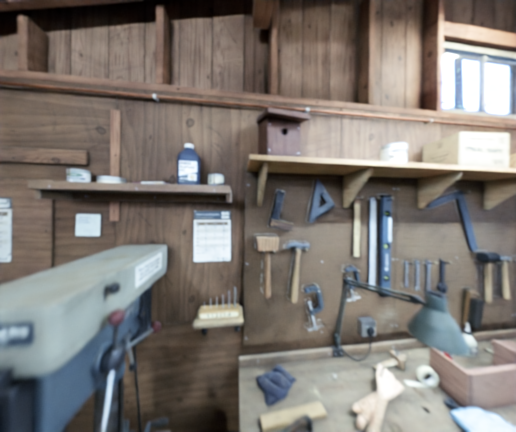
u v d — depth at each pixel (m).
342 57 1.098
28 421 0.330
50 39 0.888
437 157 0.940
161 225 0.873
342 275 0.977
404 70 1.156
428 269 1.030
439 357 0.784
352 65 1.107
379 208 1.006
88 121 0.829
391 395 0.720
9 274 0.781
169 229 0.878
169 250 0.879
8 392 0.305
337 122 0.995
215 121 0.906
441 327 0.514
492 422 0.626
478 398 0.693
